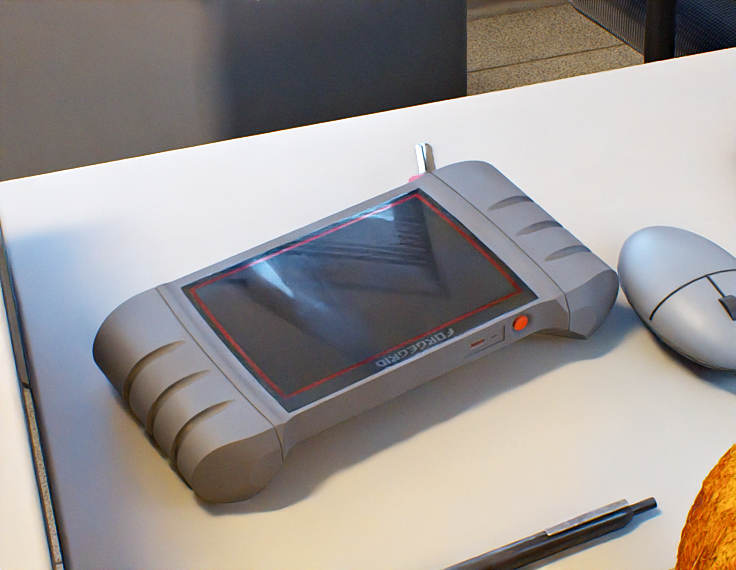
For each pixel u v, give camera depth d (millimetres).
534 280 908
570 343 928
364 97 1718
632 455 870
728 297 895
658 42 1528
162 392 862
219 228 1006
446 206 954
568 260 916
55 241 1002
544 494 854
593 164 1035
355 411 867
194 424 847
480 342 890
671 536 832
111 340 892
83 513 855
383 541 836
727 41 1568
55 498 864
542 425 886
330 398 853
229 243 996
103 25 1572
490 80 2410
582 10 1703
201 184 1035
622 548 828
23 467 641
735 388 900
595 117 1068
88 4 1569
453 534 838
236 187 1032
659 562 821
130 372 878
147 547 838
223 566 829
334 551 833
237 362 873
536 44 2467
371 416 895
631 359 918
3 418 659
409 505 852
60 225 1012
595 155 1041
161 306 901
